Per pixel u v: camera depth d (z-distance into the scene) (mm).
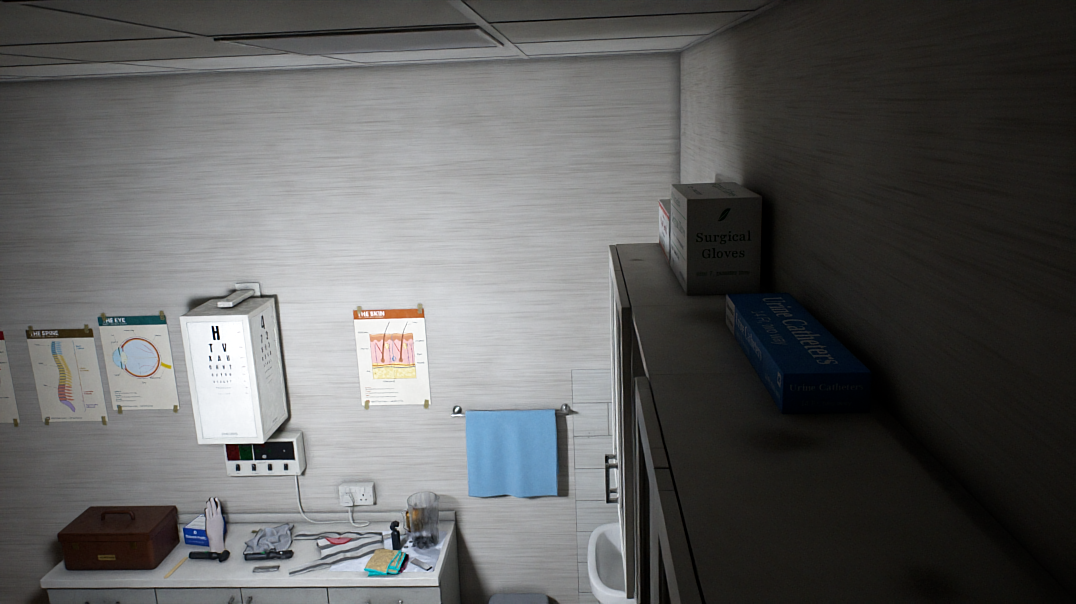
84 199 3218
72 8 1187
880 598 634
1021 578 652
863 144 1066
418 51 2400
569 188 3108
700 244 1597
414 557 3173
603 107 3032
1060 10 623
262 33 1658
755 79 1710
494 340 3266
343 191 3157
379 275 3228
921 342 899
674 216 1798
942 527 732
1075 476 620
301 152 3130
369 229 3186
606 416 3317
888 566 676
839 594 641
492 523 3456
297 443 3335
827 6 1204
